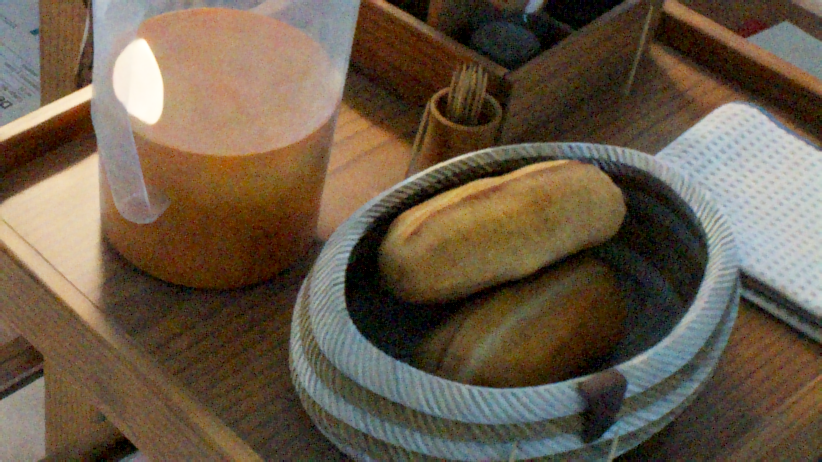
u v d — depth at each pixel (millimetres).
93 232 817
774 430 684
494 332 686
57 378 1448
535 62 839
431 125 822
